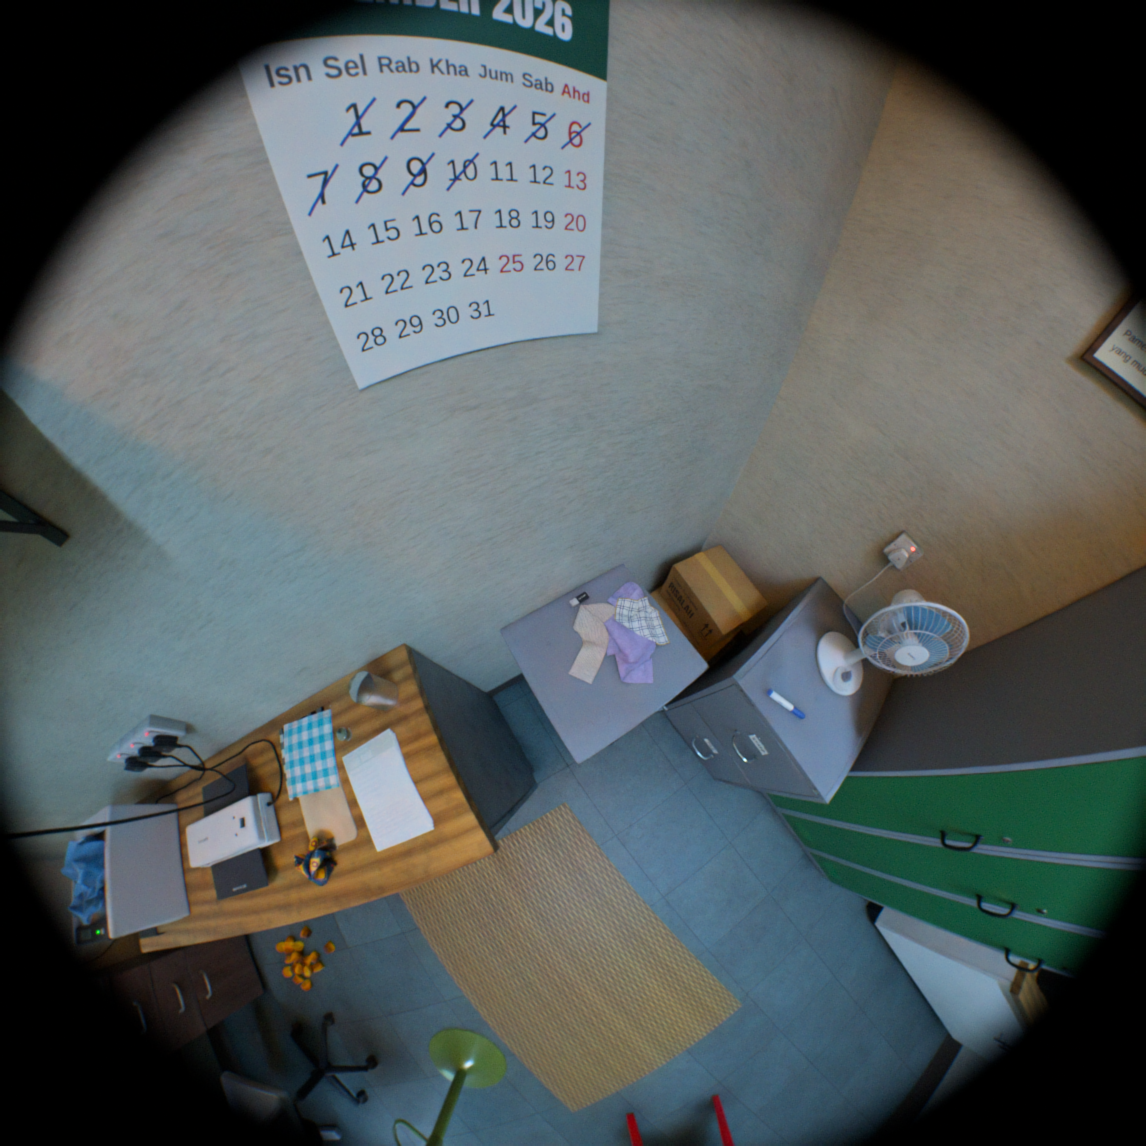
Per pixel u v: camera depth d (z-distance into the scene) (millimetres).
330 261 95
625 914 713
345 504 286
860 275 249
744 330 388
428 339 204
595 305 258
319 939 446
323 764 394
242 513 190
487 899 733
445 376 250
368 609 440
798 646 663
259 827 252
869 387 397
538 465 442
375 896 271
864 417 450
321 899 237
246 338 95
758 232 209
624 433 485
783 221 192
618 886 790
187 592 173
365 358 181
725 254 238
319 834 312
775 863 778
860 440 491
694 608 1009
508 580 644
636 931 664
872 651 502
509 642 766
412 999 382
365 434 243
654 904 736
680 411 509
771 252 245
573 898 759
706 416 563
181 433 96
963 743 236
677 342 362
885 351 315
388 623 500
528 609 806
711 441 657
